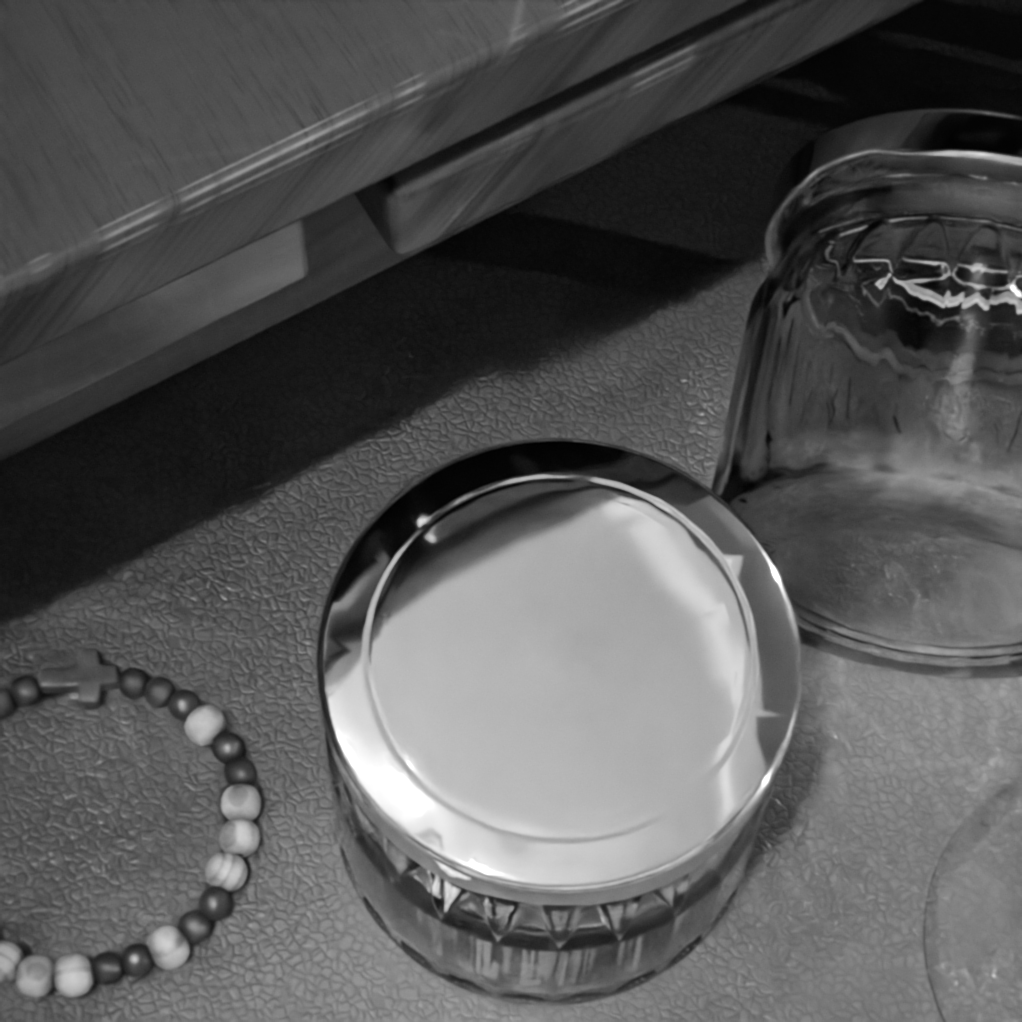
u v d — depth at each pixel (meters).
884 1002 0.496
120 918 0.500
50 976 0.489
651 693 0.431
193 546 0.532
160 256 0.370
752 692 0.432
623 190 0.569
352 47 0.374
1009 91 0.580
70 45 0.374
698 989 0.496
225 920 0.500
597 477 0.447
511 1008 0.494
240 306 0.404
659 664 0.433
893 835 0.509
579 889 0.419
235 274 0.395
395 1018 0.493
